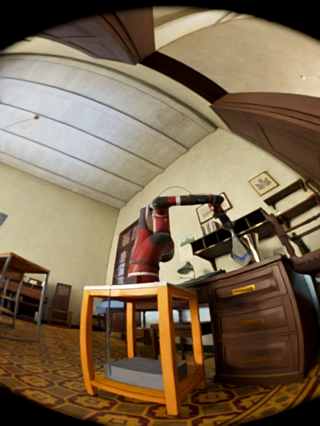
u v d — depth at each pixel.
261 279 0.590
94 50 0.363
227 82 1.371
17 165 3.304
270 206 1.389
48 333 1.181
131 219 3.998
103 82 1.902
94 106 2.344
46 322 1.874
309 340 0.309
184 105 2.581
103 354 0.835
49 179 3.974
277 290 0.504
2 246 2.237
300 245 0.903
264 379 0.208
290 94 0.432
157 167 3.914
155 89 2.211
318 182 0.559
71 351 0.731
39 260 2.697
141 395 0.154
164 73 0.896
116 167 3.924
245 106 0.712
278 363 0.254
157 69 0.847
